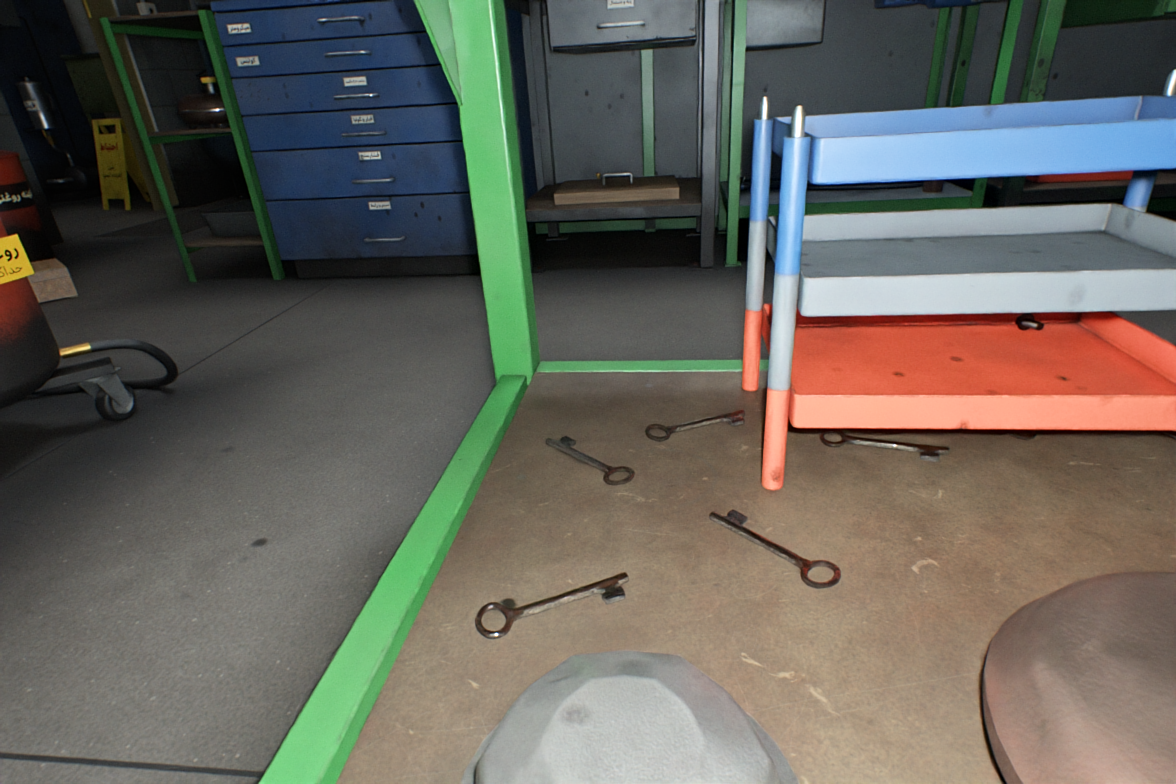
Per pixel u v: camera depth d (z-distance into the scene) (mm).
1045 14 1782
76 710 730
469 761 411
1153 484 627
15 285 1167
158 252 2997
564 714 351
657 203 2151
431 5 710
